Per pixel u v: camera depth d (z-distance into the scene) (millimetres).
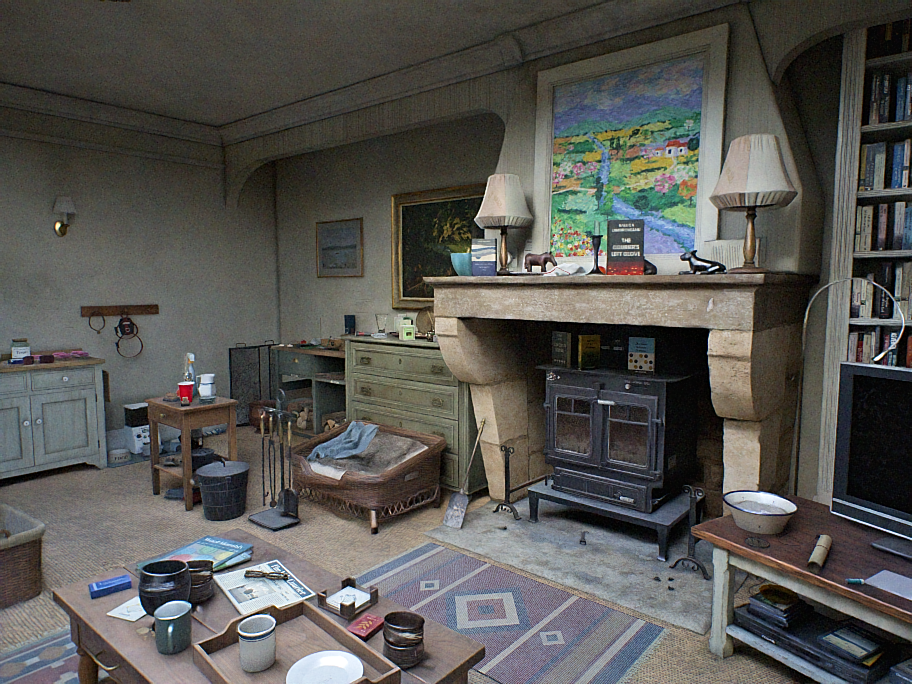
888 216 2632
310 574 1889
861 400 2177
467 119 4361
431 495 3601
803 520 2308
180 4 2969
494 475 3664
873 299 2680
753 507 2238
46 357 4174
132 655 1477
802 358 2744
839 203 2671
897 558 1990
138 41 3424
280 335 6040
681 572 2816
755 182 2281
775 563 1980
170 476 4269
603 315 2680
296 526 3393
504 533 3255
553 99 3258
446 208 4522
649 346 3026
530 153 3398
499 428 3551
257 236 5793
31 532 2577
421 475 3501
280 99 4504
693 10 2776
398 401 4017
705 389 3417
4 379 3957
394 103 4081
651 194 2931
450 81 3745
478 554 3043
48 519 3491
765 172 2285
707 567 2866
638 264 2626
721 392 2456
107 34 3328
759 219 2676
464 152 4401
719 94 2698
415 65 3777
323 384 5096
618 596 2601
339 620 1631
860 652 1896
